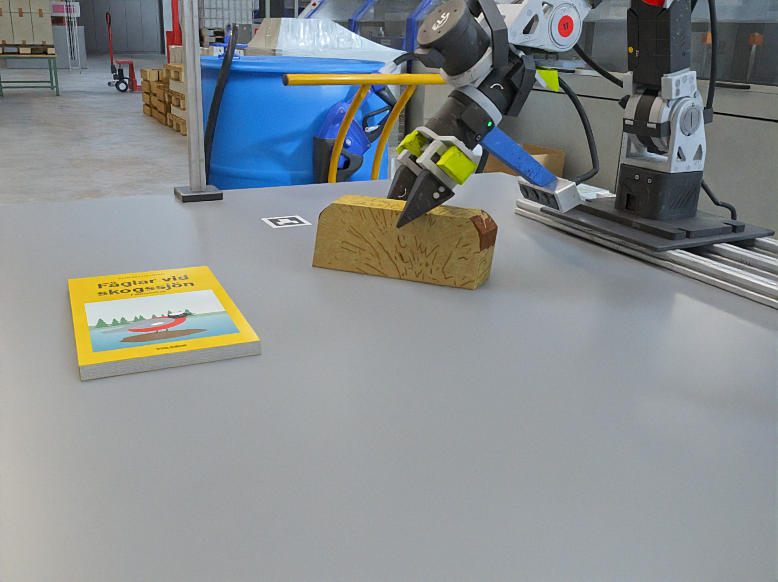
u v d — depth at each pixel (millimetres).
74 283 664
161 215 965
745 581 337
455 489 401
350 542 356
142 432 446
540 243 894
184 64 1013
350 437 449
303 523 368
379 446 440
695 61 3393
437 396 504
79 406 473
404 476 411
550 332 622
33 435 437
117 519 366
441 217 708
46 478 396
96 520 364
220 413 471
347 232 748
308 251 828
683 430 470
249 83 1688
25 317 614
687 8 802
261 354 560
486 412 485
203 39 16428
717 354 588
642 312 675
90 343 539
